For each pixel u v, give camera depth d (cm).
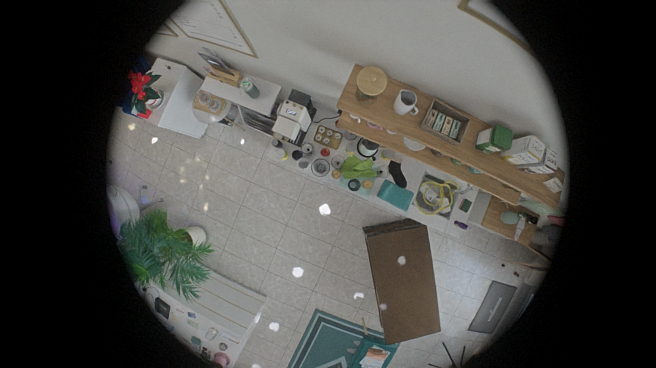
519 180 78.2
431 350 230.5
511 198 105.9
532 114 59.6
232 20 76.4
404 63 67.9
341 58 80.6
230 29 85.5
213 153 239.0
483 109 72.0
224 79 138.9
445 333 231.3
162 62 169.9
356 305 232.9
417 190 148.1
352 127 107.1
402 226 220.2
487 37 42.9
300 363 229.3
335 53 78.7
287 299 233.0
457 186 146.6
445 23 45.3
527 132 70.5
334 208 236.9
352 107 79.1
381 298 189.9
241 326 170.0
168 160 238.7
